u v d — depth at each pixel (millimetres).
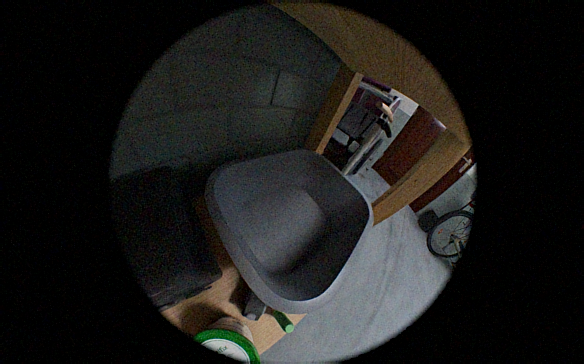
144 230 70
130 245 51
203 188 350
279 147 481
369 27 57
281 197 393
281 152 313
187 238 108
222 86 184
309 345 216
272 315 164
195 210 246
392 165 1347
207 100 185
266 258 250
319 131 437
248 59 169
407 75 106
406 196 271
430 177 203
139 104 86
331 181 365
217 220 145
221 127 257
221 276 180
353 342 224
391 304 368
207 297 147
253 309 129
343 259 173
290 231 320
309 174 413
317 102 409
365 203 290
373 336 236
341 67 269
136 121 98
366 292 420
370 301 384
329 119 387
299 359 166
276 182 380
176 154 211
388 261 587
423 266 609
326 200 394
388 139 1275
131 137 104
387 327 263
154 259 60
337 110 353
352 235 236
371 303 375
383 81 197
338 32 96
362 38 86
